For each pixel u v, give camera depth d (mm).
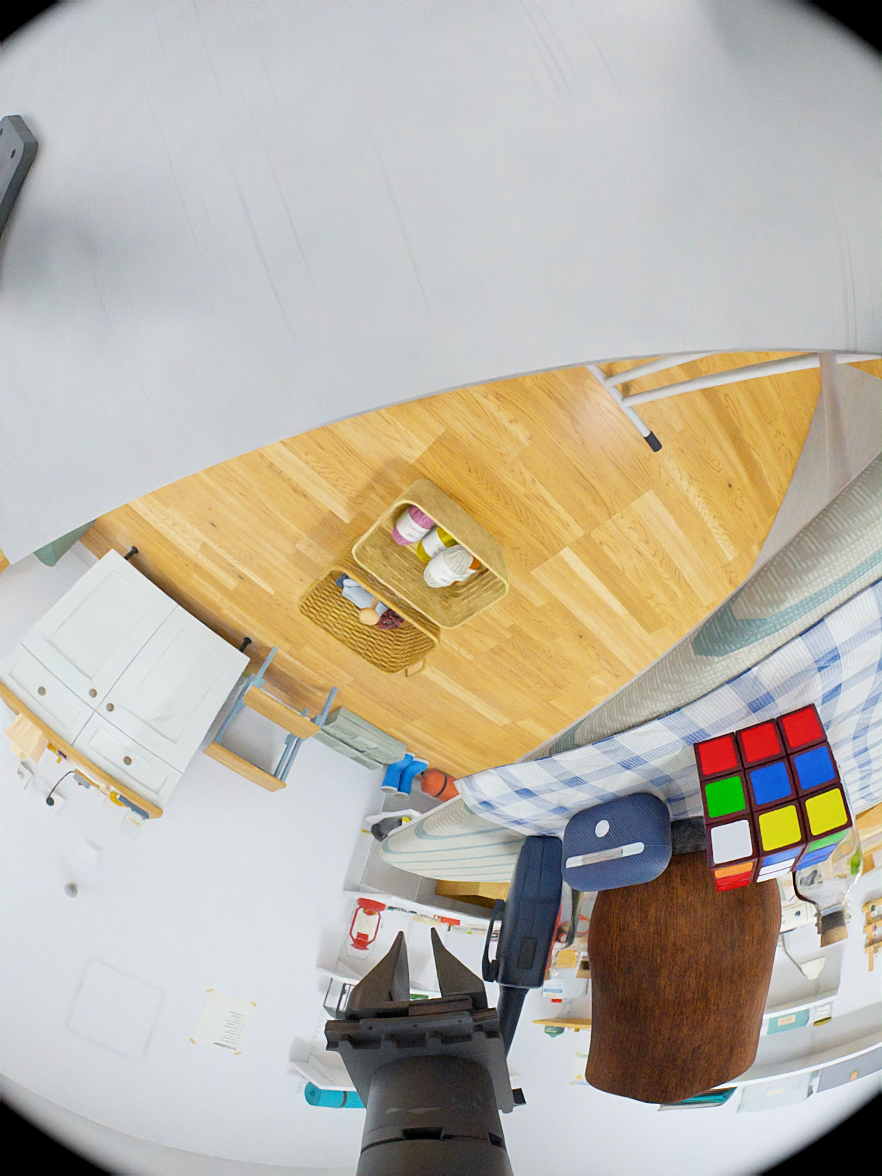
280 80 60
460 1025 107
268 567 1380
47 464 179
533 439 942
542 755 193
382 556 1126
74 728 949
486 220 90
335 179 86
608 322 101
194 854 1263
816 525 94
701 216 73
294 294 112
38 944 563
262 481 1163
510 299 104
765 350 92
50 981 484
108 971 695
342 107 69
